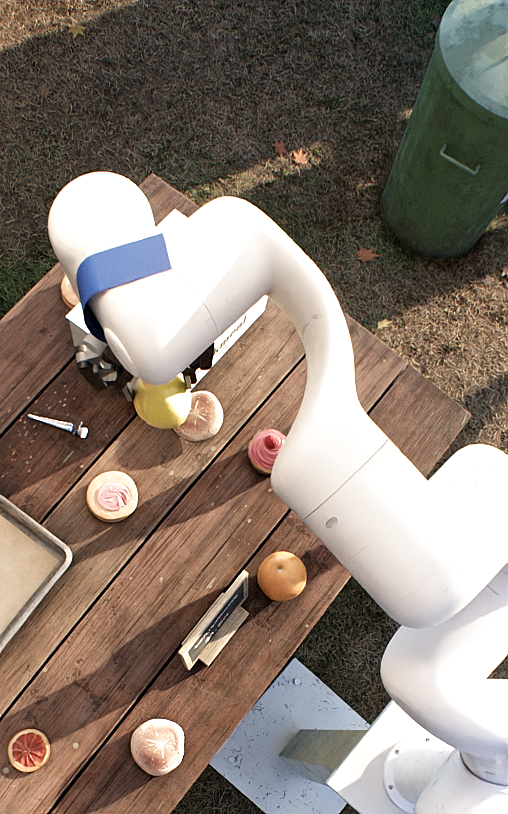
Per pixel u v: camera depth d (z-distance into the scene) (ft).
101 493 3.096
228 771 6.060
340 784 3.318
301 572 3.018
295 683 6.163
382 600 1.517
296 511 1.506
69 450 3.163
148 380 1.456
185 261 1.324
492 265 6.896
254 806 6.090
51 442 3.157
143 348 1.366
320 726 6.182
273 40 6.900
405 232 6.600
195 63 6.764
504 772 1.951
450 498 1.440
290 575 2.987
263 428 3.269
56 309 3.222
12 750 2.992
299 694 6.190
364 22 7.073
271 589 3.022
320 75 6.907
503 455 1.453
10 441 3.138
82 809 3.016
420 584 1.429
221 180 6.635
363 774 3.334
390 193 6.468
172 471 3.203
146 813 3.043
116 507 3.098
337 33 7.003
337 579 3.235
